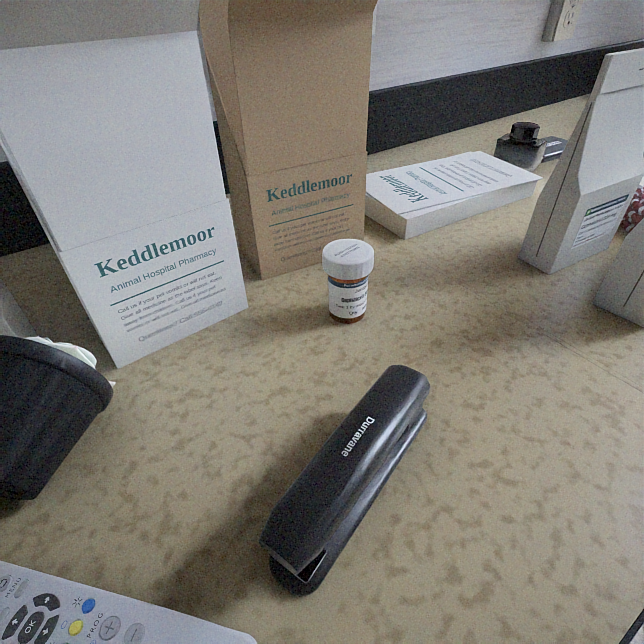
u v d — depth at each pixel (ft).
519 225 1.740
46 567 0.770
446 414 1.012
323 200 1.402
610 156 1.290
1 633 0.643
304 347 1.205
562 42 3.024
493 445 0.944
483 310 1.315
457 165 2.017
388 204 1.700
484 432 0.970
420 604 0.711
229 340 1.236
